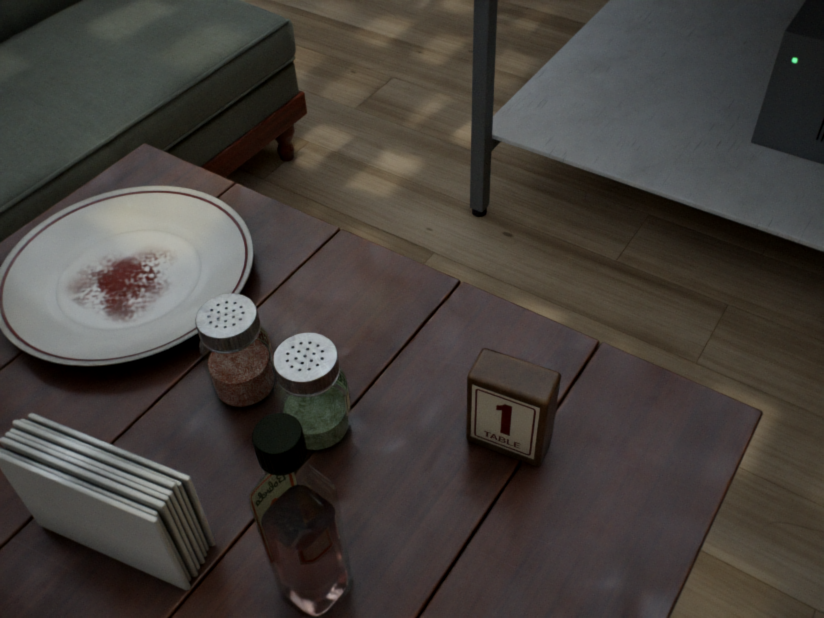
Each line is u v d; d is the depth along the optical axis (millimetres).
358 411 768
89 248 928
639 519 683
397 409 768
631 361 799
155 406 780
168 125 1805
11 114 1740
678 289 1907
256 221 961
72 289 884
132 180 1023
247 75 1958
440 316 848
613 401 767
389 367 803
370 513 695
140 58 1873
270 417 514
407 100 2487
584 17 2804
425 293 871
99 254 921
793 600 1395
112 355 799
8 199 1554
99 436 758
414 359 809
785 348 1775
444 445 739
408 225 2092
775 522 1495
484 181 2022
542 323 837
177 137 1846
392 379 793
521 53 2654
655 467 717
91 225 944
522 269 1969
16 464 612
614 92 2064
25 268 893
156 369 811
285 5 2933
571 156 1887
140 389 794
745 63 2137
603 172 1845
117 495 595
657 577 648
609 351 808
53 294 877
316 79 2586
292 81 2134
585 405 765
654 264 1966
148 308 861
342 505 701
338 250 922
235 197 993
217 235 924
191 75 1835
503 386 668
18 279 880
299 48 2722
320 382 676
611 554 662
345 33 2780
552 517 687
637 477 710
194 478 724
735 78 2090
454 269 1976
